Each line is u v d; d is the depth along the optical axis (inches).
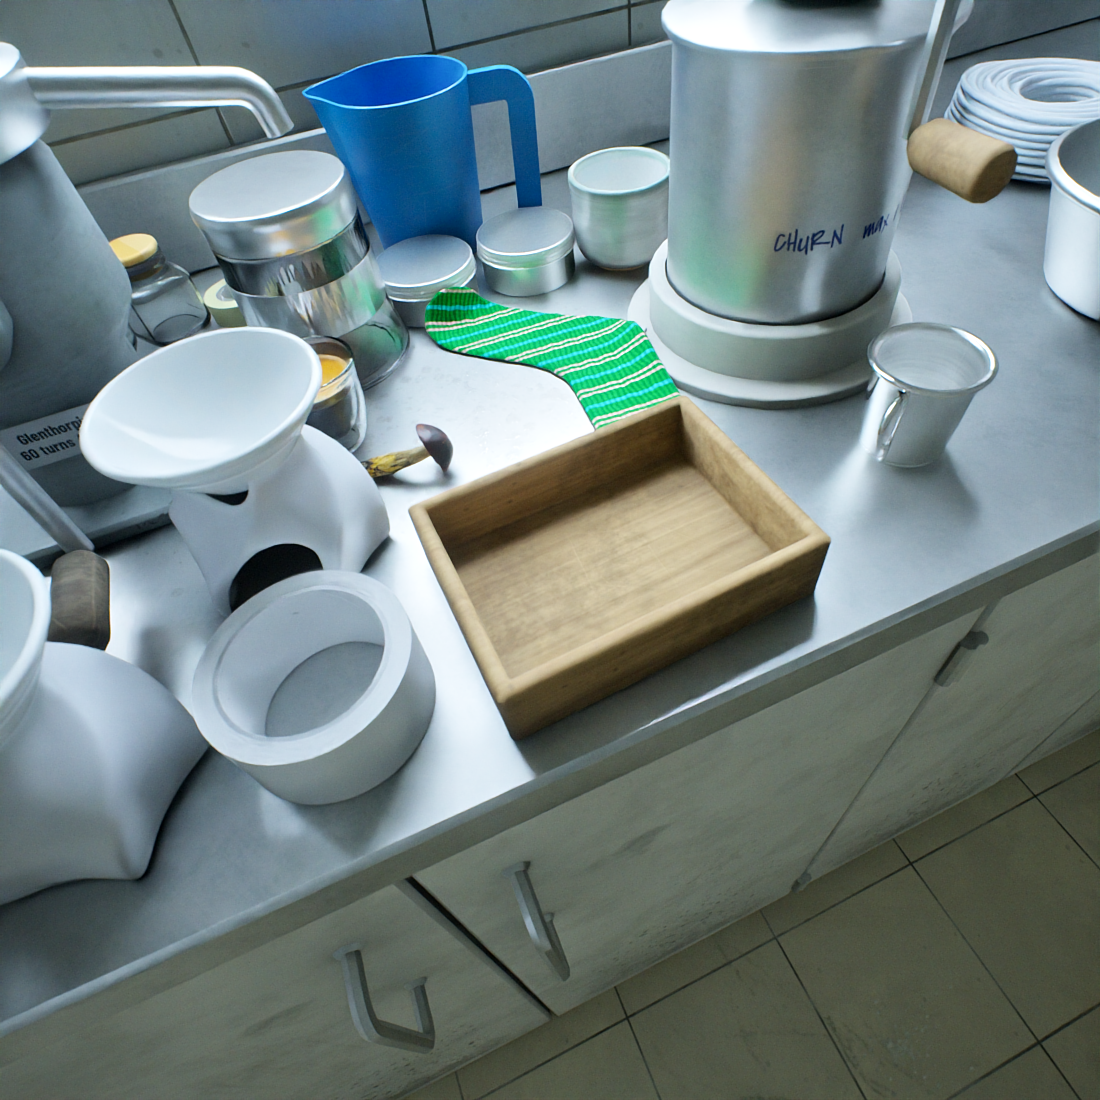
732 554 14.82
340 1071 23.62
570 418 18.61
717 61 13.87
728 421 17.95
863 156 14.43
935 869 42.00
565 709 12.82
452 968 19.83
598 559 15.08
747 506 14.94
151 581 16.32
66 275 14.27
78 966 11.21
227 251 16.85
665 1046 37.80
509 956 21.65
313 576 13.42
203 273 25.77
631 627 12.19
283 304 17.68
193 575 16.32
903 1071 36.18
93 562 14.59
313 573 13.47
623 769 13.54
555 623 14.13
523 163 23.24
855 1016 37.83
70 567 14.27
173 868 12.06
